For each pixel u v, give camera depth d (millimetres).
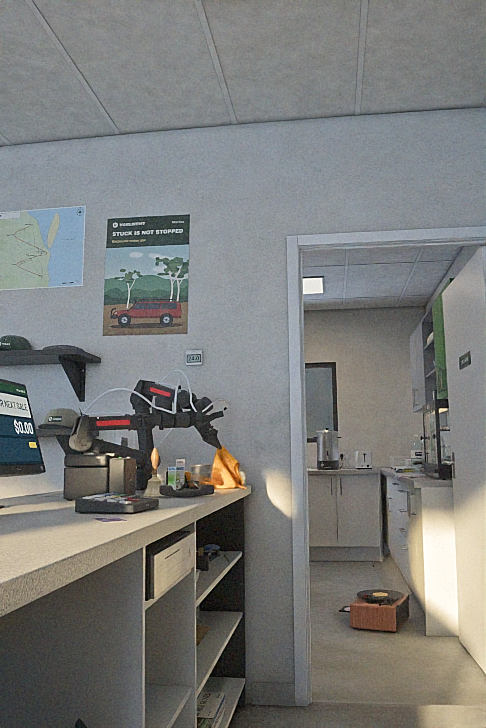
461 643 3445
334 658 3248
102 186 3119
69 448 2826
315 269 5551
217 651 2149
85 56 2508
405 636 3613
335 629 3795
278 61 2564
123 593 1282
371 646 3440
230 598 2712
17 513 1475
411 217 2875
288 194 2975
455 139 2900
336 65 2592
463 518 3363
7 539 1021
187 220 3026
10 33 2349
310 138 3001
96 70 2606
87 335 3014
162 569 1396
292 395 2822
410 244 2876
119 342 2986
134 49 2471
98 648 1272
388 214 2893
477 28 2344
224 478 2481
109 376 2968
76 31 2351
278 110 2945
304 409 2835
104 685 1259
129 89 2753
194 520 1633
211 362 2908
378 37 2408
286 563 2730
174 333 2952
